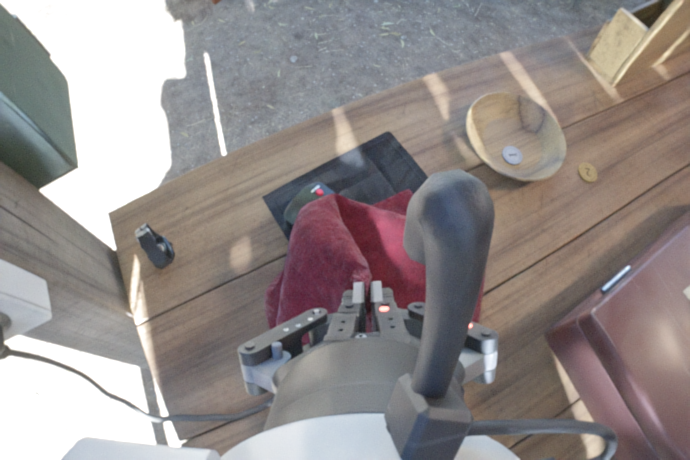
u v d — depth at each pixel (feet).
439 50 5.639
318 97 5.303
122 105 5.373
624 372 0.856
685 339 0.873
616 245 1.289
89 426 3.817
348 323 0.661
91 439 0.257
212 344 1.189
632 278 0.937
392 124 1.463
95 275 1.131
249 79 5.454
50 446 3.721
